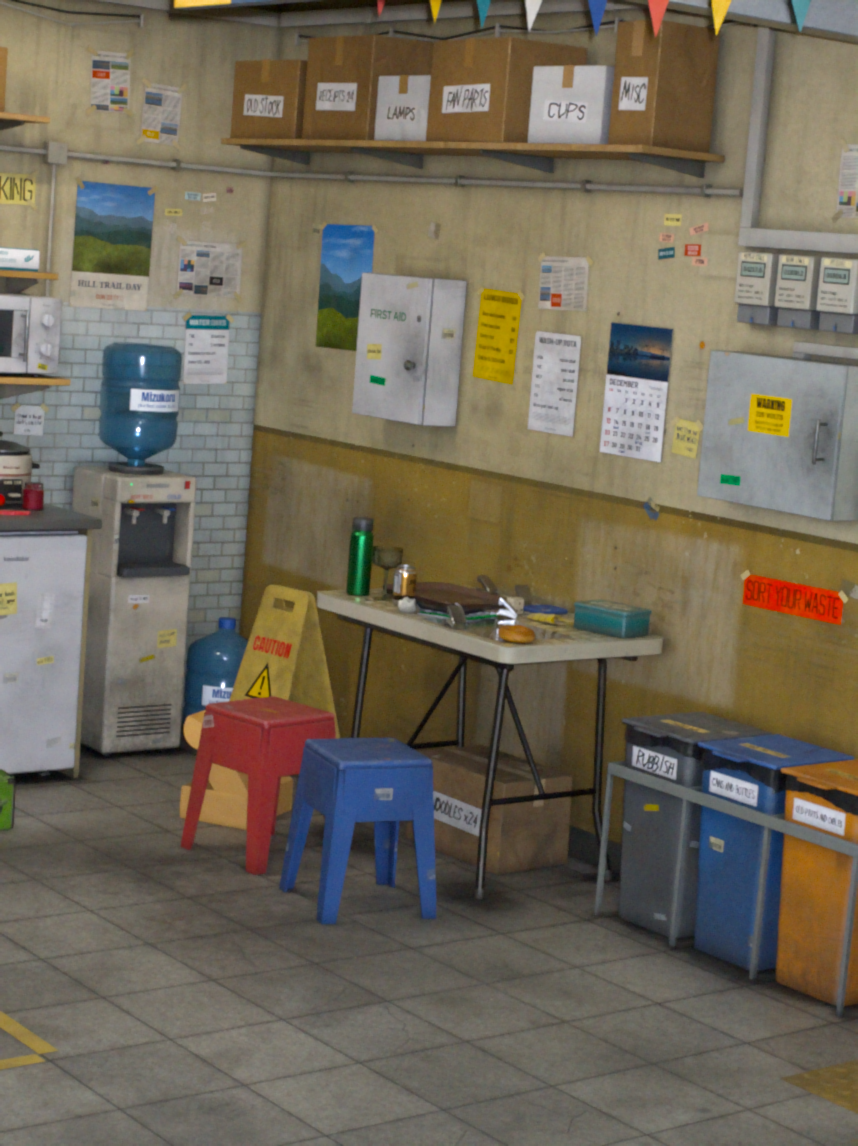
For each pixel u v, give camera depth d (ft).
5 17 23.643
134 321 25.194
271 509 26.141
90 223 24.651
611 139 20.238
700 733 19.509
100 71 24.425
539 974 18.346
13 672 22.845
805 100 19.426
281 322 25.886
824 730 19.437
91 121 24.462
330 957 18.357
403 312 23.227
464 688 22.763
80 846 21.038
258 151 24.927
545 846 21.571
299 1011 17.005
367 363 23.744
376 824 20.418
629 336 21.243
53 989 17.045
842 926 17.968
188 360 25.702
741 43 20.012
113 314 25.016
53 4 23.958
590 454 21.744
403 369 23.251
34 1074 15.305
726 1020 17.565
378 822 20.421
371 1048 16.338
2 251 23.321
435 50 21.976
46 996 16.877
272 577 26.159
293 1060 15.972
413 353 23.110
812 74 19.354
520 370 22.541
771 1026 17.503
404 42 23.048
